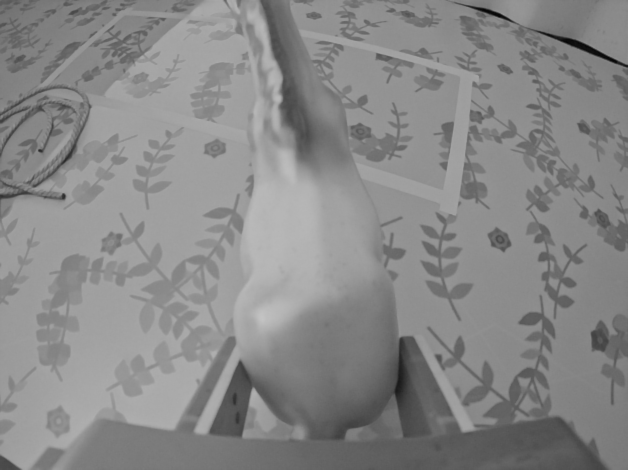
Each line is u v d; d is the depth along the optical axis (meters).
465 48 0.480
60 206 0.335
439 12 0.536
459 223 0.328
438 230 0.324
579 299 0.287
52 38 0.515
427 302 0.290
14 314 0.275
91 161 0.365
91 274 0.299
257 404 0.250
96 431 0.055
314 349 0.093
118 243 0.315
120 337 0.271
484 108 0.412
